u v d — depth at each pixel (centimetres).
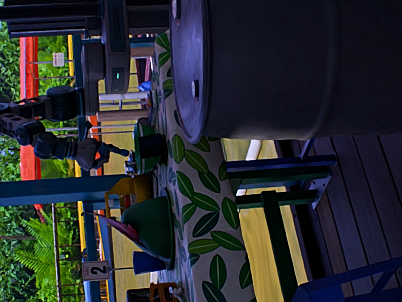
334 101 146.0
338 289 170.4
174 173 181.3
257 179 272.9
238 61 138.6
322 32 139.1
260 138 157.6
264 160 263.5
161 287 185.1
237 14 137.3
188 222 169.8
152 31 270.4
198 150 181.4
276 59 139.0
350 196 257.0
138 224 191.6
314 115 148.5
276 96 143.1
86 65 245.6
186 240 168.0
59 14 238.2
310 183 300.8
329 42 139.6
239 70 139.3
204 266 163.4
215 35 137.3
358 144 246.5
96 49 246.7
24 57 786.5
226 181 177.0
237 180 271.6
